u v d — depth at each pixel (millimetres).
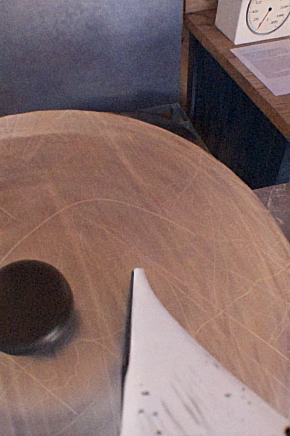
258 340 147
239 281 156
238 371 141
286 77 889
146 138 190
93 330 139
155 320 101
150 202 168
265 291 156
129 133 190
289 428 65
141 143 187
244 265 160
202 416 67
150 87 1298
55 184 170
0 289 121
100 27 1116
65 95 1235
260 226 171
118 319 141
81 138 186
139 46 1188
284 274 162
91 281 147
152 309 107
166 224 163
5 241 154
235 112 1060
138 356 85
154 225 162
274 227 173
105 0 1069
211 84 1172
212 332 145
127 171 176
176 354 86
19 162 177
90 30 1114
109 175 174
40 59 1133
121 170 176
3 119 196
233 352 143
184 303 148
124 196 168
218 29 1078
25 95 1198
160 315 104
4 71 1129
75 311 141
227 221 169
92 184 170
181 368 80
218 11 1052
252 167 1038
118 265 151
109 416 129
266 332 149
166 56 1236
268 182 946
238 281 156
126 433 66
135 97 1309
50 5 1040
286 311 154
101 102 1287
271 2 952
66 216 160
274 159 893
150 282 149
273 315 152
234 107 1059
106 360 135
